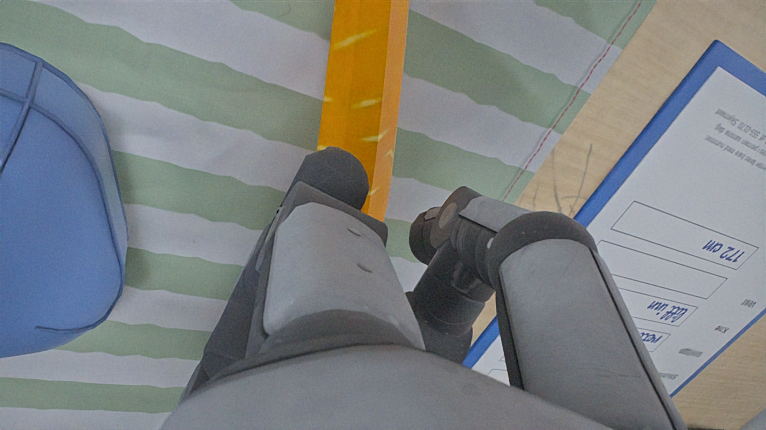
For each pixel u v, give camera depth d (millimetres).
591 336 76
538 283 87
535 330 81
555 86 231
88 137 152
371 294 63
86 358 250
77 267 157
